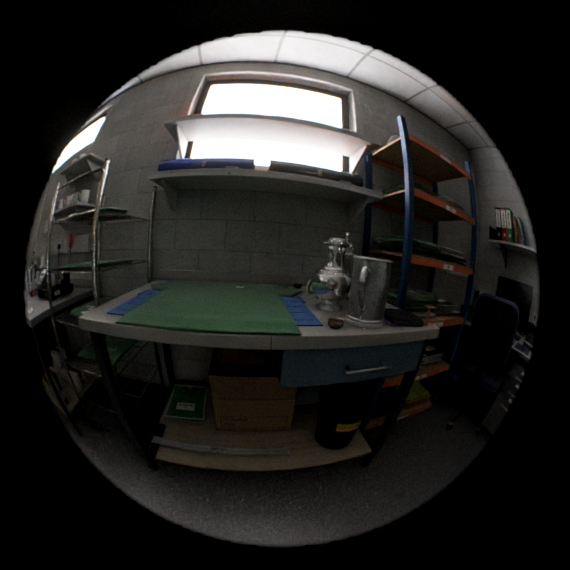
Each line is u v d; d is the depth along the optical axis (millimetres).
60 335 975
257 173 872
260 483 736
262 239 1203
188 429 875
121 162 934
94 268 562
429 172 1108
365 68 781
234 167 876
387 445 965
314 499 631
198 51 537
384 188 1242
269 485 727
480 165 1175
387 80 848
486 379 798
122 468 517
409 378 689
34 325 372
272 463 744
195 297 784
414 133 1174
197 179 893
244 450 802
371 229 1287
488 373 859
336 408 1011
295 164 915
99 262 730
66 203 738
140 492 406
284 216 1194
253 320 595
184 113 927
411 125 1154
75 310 695
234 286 1054
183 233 1125
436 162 921
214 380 838
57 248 863
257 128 908
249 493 659
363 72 850
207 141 1125
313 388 1387
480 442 560
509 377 587
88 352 750
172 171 804
